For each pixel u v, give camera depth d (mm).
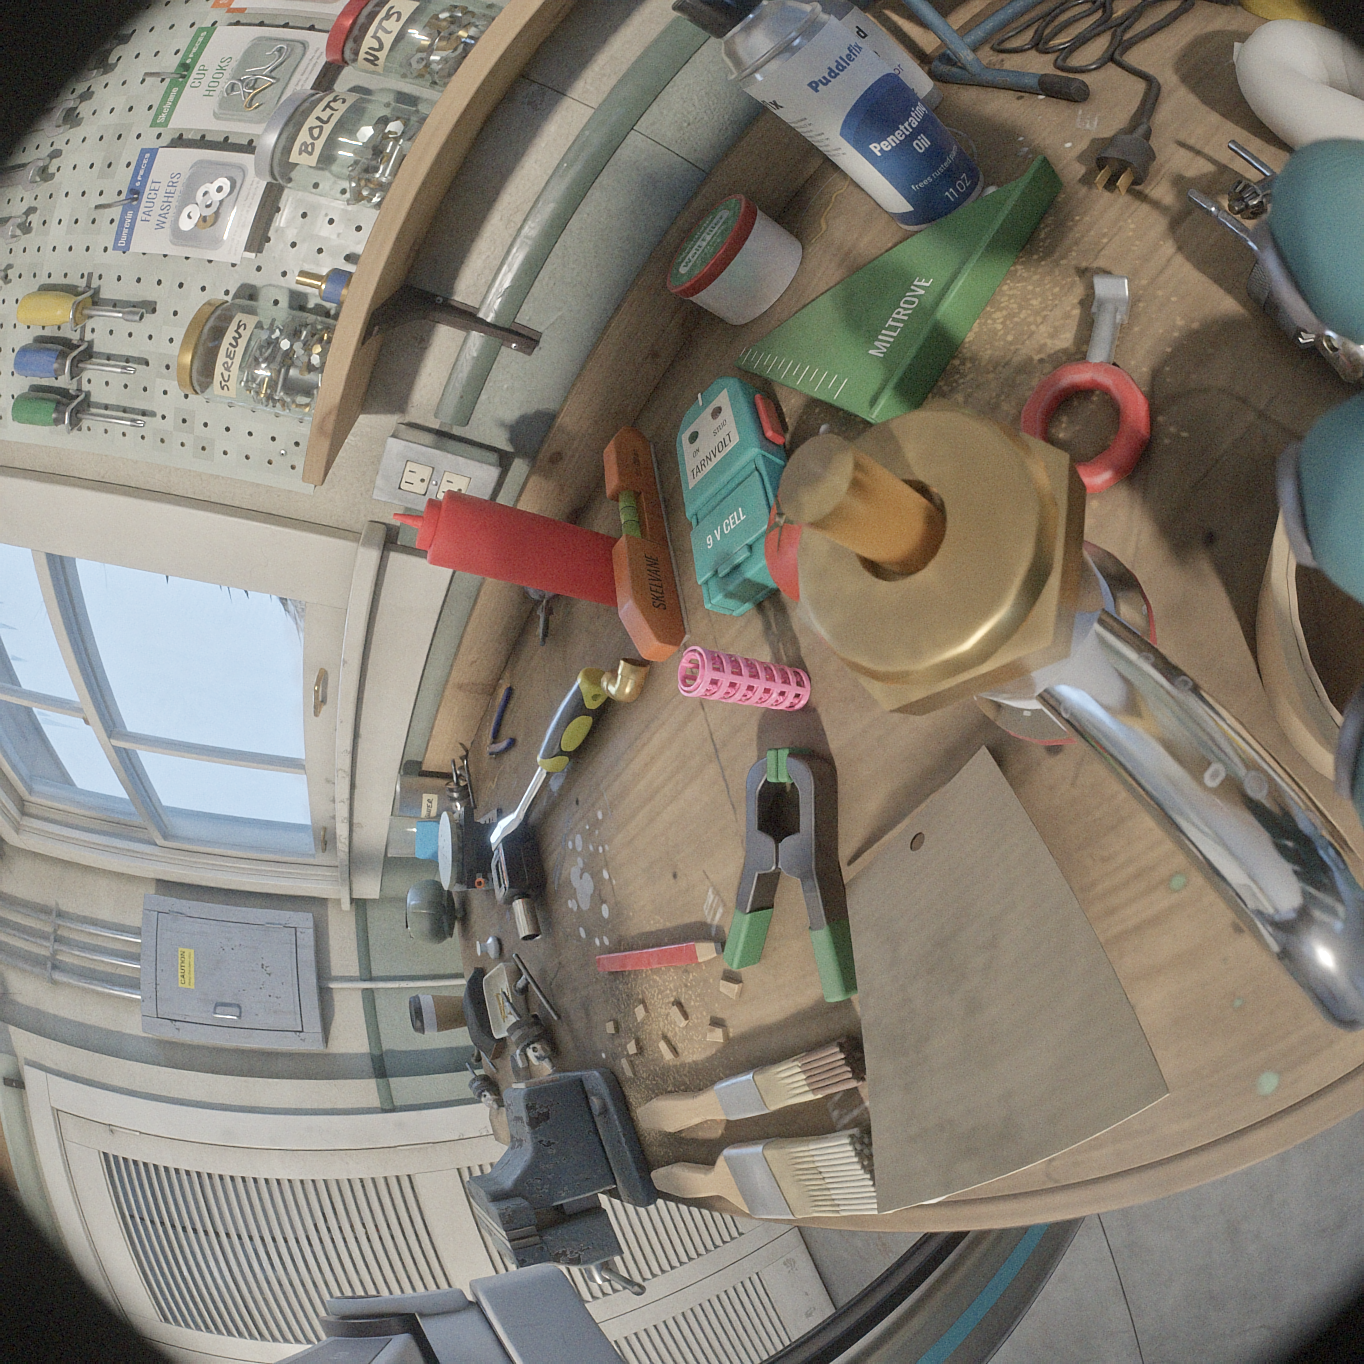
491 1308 190
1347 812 76
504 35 116
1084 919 101
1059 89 129
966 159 177
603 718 415
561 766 437
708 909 282
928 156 171
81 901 538
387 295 256
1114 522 148
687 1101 247
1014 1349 398
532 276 337
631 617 320
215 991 678
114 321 153
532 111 224
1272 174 56
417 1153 751
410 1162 723
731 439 281
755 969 247
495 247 308
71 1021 334
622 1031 336
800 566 79
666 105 249
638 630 319
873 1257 835
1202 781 54
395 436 378
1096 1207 91
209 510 340
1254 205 69
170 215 118
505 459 470
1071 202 151
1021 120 163
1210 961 100
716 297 319
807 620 83
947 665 60
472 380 388
